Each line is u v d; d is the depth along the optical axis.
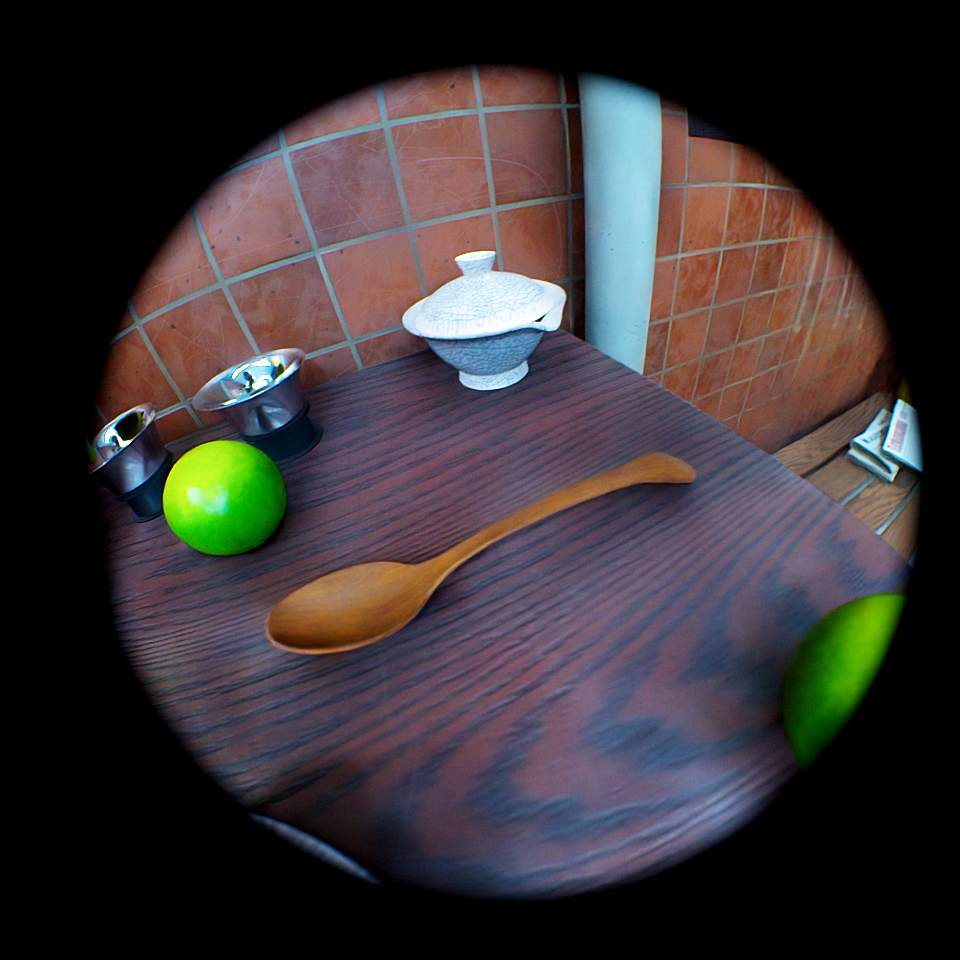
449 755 0.107
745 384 0.600
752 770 0.091
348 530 0.183
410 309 0.261
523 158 0.274
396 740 0.112
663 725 0.106
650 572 0.145
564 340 0.312
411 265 0.293
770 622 0.123
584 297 0.378
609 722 0.109
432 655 0.132
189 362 0.261
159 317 0.232
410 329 0.228
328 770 0.106
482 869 0.084
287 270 0.257
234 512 0.150
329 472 0.220
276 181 0.218
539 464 0.200
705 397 0.572
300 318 0.281
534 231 0.316
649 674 0.117
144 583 0.172
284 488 0.178
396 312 0.311
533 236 0.318
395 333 0.322
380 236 0.270
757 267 0.451
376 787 0.102
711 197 0.360
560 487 0.186
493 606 0.143
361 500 0.198
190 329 0.248
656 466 0.166
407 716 0.117
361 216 0.256
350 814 0.097
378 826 0.094
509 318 0.217
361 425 0.254
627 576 0.145
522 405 0.246
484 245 0.307
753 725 0.100
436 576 0.144
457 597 0.148
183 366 0.260
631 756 0.101
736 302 0.474
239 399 0.232
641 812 0.090
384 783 0.103
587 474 0.190
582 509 0.173
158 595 0.165
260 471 0.162
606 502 0.174
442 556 0.148
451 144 0.249
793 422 0.774
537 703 0.116
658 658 0.121
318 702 0.123
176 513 0.142
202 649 0.142
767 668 0.112
